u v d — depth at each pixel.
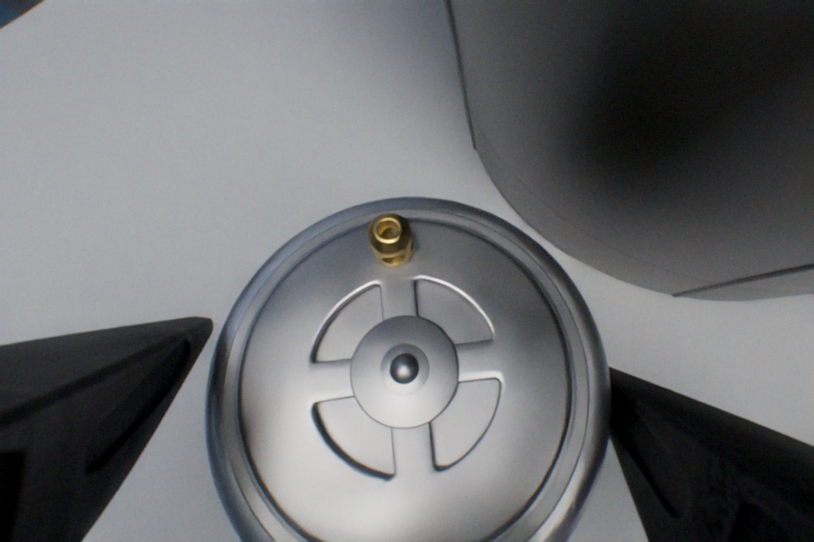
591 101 0.104
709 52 0.073
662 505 0.071
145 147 0.234
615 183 0.127
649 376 0.194
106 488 0.064
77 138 0.236
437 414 0.076
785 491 0.054
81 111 0.242
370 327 0.085
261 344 0.081
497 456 0.074
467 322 0.085
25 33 0.257
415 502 0.072
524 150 0.155
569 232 0.185
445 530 0.071
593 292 0.207
